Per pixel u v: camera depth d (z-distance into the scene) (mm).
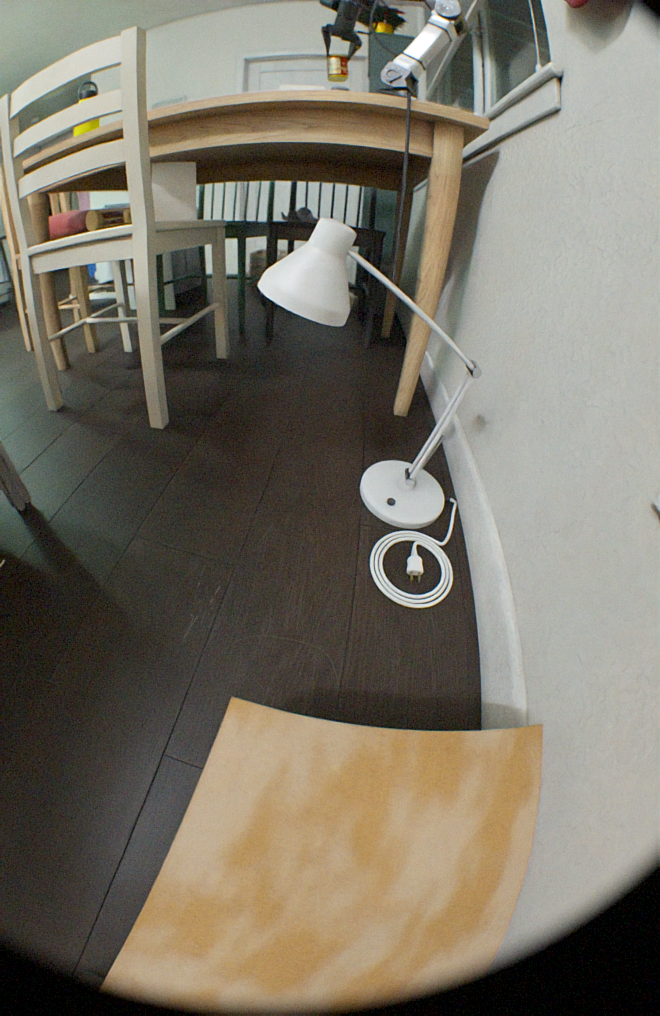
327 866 85
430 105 350
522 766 118
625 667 110
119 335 1303
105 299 1969
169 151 552
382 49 838
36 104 1910
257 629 392
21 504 490
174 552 485
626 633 127
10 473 462
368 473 619
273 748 166
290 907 55
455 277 746
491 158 426
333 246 361
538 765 113
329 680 335
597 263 208
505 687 251
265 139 510
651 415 151
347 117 444
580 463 253
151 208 497
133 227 506
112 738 250
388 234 1569
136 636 368
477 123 341
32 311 648
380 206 1482
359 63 1306
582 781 76
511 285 434
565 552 249
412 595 423
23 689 268
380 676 334
